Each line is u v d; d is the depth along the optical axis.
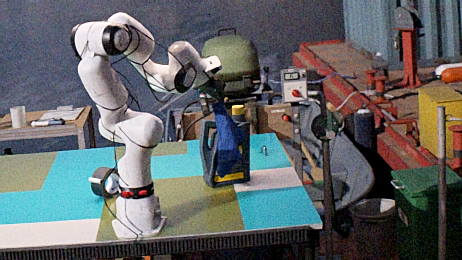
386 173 7.484
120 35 2.706
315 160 8.331
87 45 2.766
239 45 4.356
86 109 4.951
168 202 3.110
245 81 4.321
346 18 11.893
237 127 3.205
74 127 4.480
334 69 10.235
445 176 3.752
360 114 7.360
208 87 3.107
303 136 8.429
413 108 7.741
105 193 3.218
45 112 4.977
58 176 3.636
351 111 7.976
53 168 3.775
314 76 10.155
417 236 3.875
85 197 3.293
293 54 12.386
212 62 3.082
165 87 3.002
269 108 4.364
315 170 7.146
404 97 8.245
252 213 2.871
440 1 9.536
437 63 9.598
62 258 2.780
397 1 9.606
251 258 4.493
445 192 3.761
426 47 9.626
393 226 4.400
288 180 3.183
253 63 4.339
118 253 2.757
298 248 4.405
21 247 2.822
